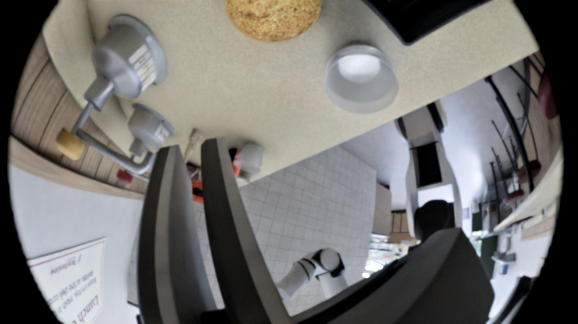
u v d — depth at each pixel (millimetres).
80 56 89
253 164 454
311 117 229
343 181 1798
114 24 90
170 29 124
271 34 102
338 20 103
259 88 200
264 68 169
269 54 151
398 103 161
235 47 148
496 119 659
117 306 358
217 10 108
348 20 100
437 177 359
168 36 133
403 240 3329
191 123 321
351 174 1898
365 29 102
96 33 92
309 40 128
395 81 138
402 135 507
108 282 335
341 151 1904
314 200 1537
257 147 354
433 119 384
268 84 191
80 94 134
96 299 184
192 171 604
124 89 146
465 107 808
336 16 100
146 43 131
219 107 253
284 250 1265
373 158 1946
